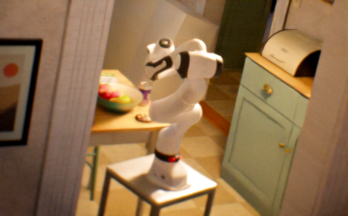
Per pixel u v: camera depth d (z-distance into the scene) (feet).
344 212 9.706
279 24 18.285
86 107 7.313
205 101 21.898
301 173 9.573
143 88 14.274
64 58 7.009
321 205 9.344
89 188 16.129
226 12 23.753
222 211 16.416
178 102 12.077
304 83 15.945
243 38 24.402
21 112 7.019
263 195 16.399
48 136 7.216
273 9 32.846
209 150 19.023
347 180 9.431
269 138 16.313
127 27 21.188
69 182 7.484
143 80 20.061
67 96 7.175
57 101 7.118
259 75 16.606
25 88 6.960
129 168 12.885
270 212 16.299
